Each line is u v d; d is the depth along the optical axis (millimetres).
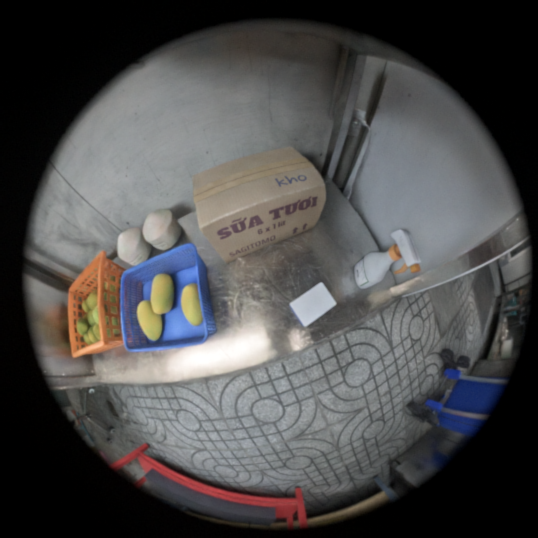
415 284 310
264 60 119
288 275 434
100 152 130
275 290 421
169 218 396
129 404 389
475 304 552
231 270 438
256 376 511
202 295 339
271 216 331
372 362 516
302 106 290
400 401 432
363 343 544
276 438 412
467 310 547
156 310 325
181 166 361
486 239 86
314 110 308
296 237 471
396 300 596
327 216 498
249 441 403
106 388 385
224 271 437
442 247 288
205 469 294
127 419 338
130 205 363
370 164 438
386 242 544
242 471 317
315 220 429
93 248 367
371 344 541
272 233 399
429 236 328
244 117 291
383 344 537
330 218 495
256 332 387
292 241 466
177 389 471
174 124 221
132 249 364
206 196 288
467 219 170
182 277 428
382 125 276
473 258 126
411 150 245
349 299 413
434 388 417
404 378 473
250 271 437
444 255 287
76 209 182
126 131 145
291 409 464
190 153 335
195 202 284
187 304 342
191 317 344
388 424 392
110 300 329
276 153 338
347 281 429
